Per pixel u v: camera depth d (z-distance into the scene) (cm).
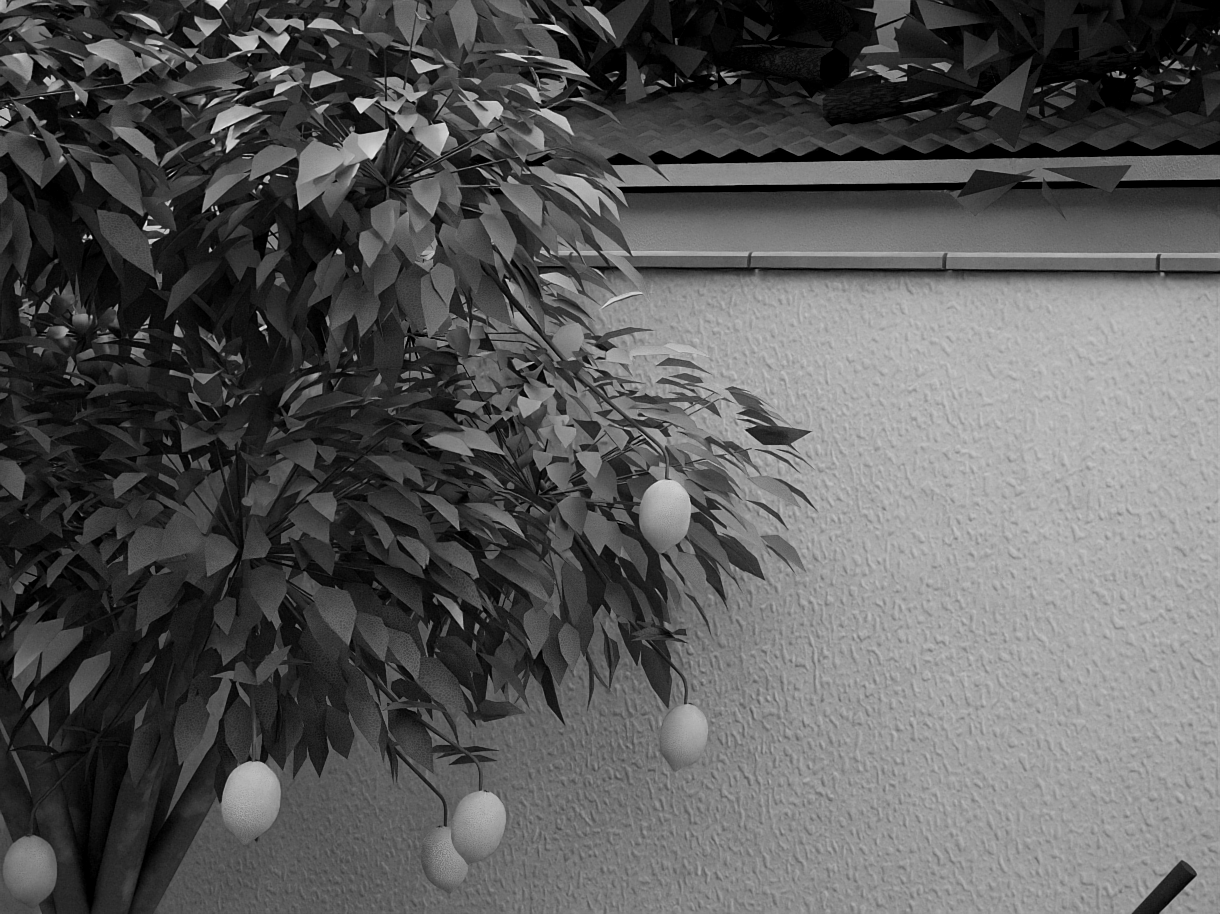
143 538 226.4
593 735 342.2
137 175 231.1
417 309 245.9
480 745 351.7
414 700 253.0
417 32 275.6
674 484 253.1
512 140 241.8
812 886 324.9
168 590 238.1
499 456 289.8
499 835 247.6
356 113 284.9
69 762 316.6
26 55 228.2
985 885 312.7
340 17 328.9
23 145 232.6
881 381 321.2
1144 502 303.2
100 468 257.6
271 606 230.3
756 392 330.4
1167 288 302.2
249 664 242.2
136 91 249.3
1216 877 297.8
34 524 242.8
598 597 310.9
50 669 231.8
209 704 376.7
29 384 315.1
